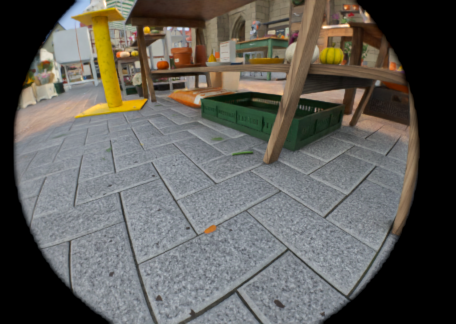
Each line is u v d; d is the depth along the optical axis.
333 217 0.320
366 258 0.233
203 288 0.222
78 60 5.026
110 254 0.267
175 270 0.246
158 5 1.158
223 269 0.246
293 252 0.269
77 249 0.270
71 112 1.443
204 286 0.224
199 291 0.218
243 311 0.193
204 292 0.217
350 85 0.545
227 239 0.293
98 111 1.299
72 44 4.307
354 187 0.403
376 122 0.859
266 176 0.461
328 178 0.437
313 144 0.629
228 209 0.358
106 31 1.196
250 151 0.580
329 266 0.235
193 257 0.265
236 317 0.187
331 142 0.640
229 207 0.363
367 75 0.286
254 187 0.419
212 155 0.581
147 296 0.215
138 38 1.489
